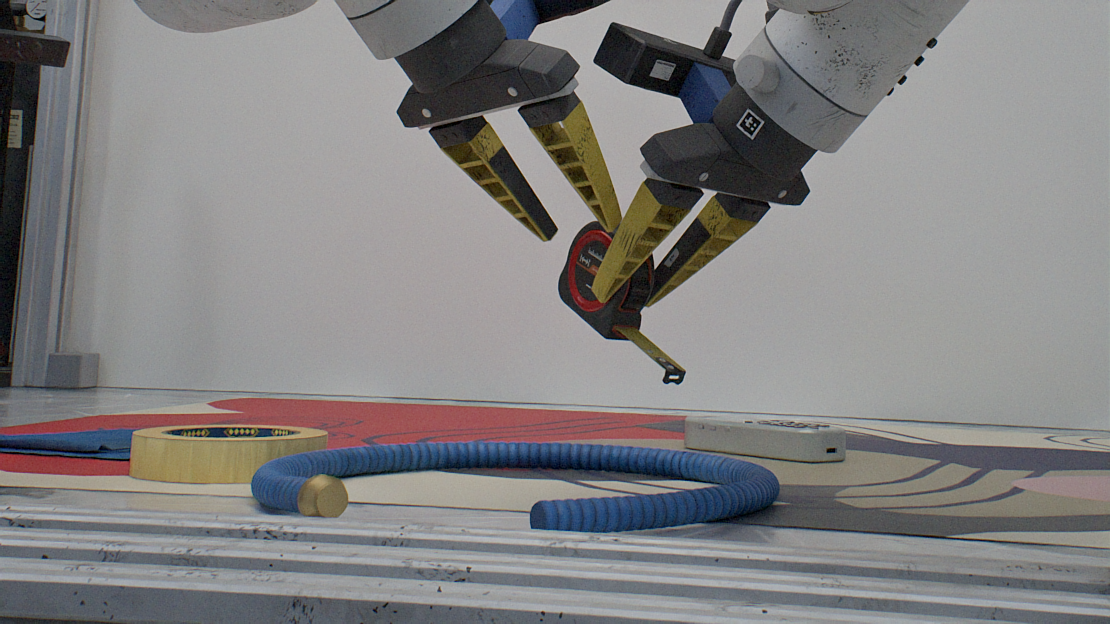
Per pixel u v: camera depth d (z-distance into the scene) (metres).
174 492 0.986
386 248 1.876
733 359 1.777
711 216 1.014
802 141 0.944
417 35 0.925
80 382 1.887
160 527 0.650
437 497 0.988
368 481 1.059
